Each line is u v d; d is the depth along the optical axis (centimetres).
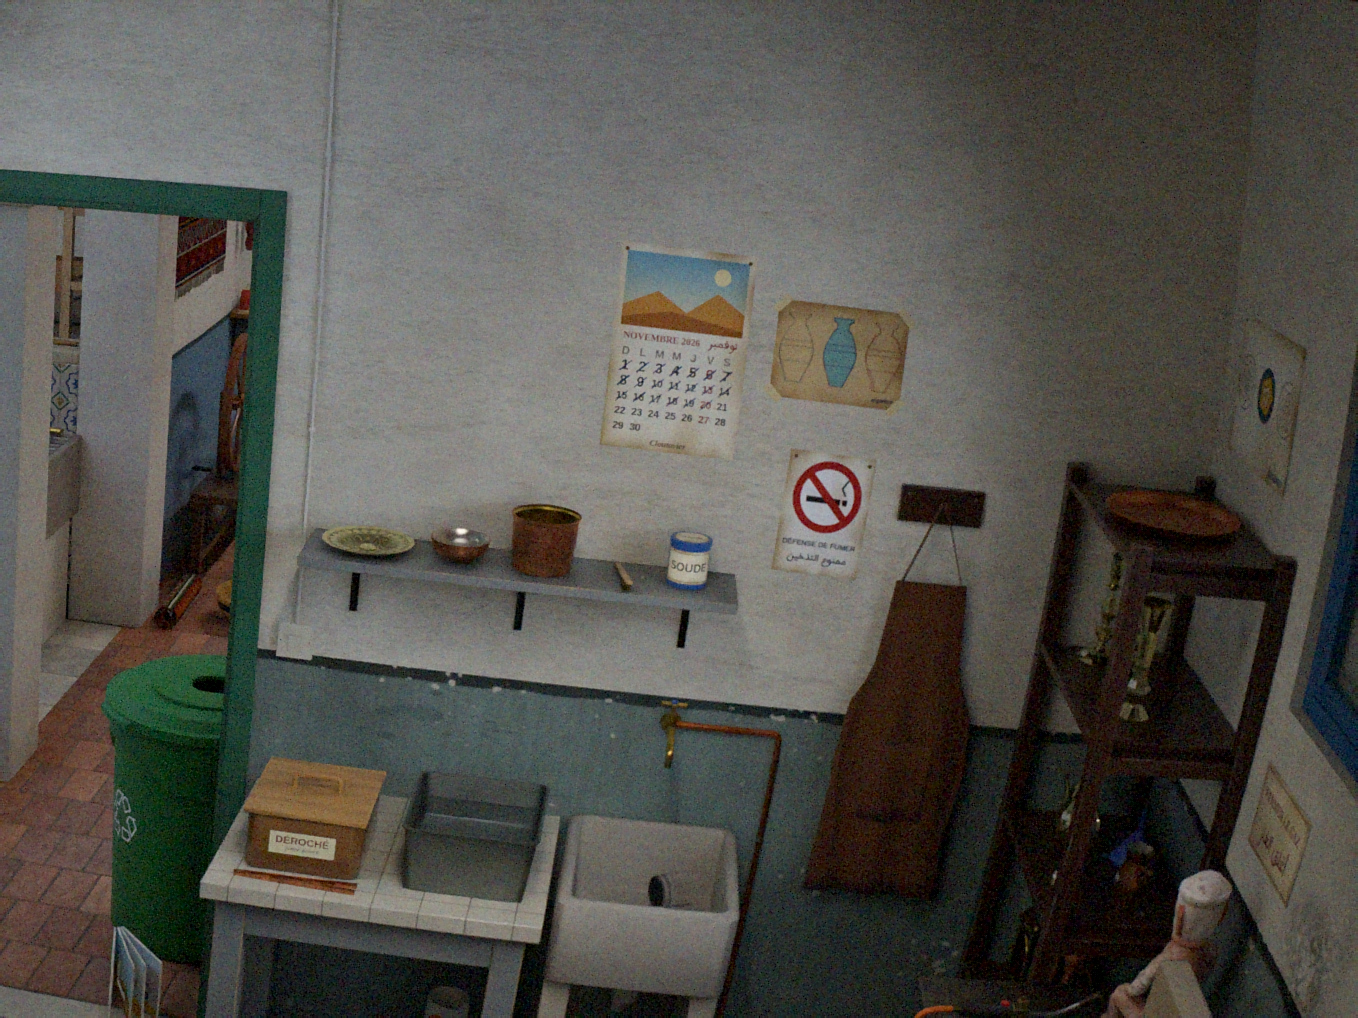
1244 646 309.4
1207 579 291.8
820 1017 398.8
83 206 425.1
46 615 741.1
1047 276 353.6
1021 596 367.2
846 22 359.0
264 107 403.5
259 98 403.5
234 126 406.4
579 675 404.2
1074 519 354.6
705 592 376.0
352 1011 437.3
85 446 754.1
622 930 363.3
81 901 533.7
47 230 593.4
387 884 379.8
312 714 426.2
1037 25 344.5
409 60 391.4
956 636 369.1
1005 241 355.6
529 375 395.9
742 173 372.6
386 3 390.6
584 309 389.3
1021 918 362.9
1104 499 338.1
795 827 393.5
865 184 364.1
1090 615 362.1
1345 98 272.2
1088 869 336.3
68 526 757.7
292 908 375.9
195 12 404.3
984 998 306.6
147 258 731.2
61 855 562.6
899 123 359.1
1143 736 307.4
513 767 413.0
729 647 391.8
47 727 660.2
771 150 369.6
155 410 749.4
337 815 381.1
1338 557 268.7
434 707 416.5
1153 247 343.8
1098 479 356.8
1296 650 278.7
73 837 575.0
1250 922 275.4
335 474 414.0
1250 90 329.2
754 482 383.7
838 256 368.9
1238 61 329.1
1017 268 355.7
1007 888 378.3
